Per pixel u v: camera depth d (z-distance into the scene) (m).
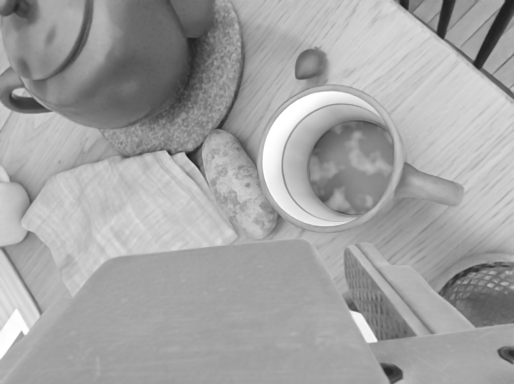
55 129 0.456
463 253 0.277
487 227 0.270
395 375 0.058
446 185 0.208
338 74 0.316
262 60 0.344
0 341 0.485
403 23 0.295
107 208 0.392
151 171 0.367
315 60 0.301
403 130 0.295
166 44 0.292
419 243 0.289
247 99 0.350
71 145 0.444
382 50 0.302
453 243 0.280
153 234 0.370
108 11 0.261
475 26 0.934
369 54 0.306
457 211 0.279
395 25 0.298
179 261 0.052
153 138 0.382
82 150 0.436
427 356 0.062
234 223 0.330
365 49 0.307
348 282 0.149
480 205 0.273
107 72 0.272
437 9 0.970
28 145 0.477
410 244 0.292
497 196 0.268
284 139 0.259
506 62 0.906
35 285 0.469
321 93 0.225
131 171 0.375
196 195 0.368
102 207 0.396
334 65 0.317
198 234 0.364
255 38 0.348
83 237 0.423
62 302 0.119
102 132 0.410
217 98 0.352
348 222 0.215
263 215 0.313
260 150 0.237
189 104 0.365
